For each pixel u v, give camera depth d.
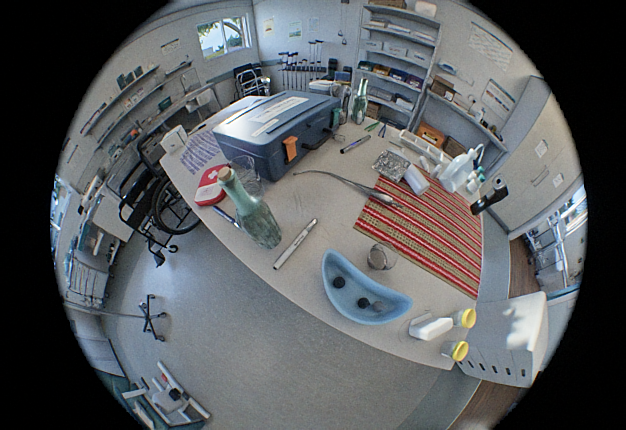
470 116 0.796
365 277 0.249
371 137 0.486
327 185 0.378
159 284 0.904
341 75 0.337
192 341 0.732
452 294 0.253
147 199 0.637
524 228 0.800
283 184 0.379
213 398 0.483
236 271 1.037
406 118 1.693
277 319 0.902
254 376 0.679
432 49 0.591
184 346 0.689
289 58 1.594
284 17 0.781
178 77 0.844
